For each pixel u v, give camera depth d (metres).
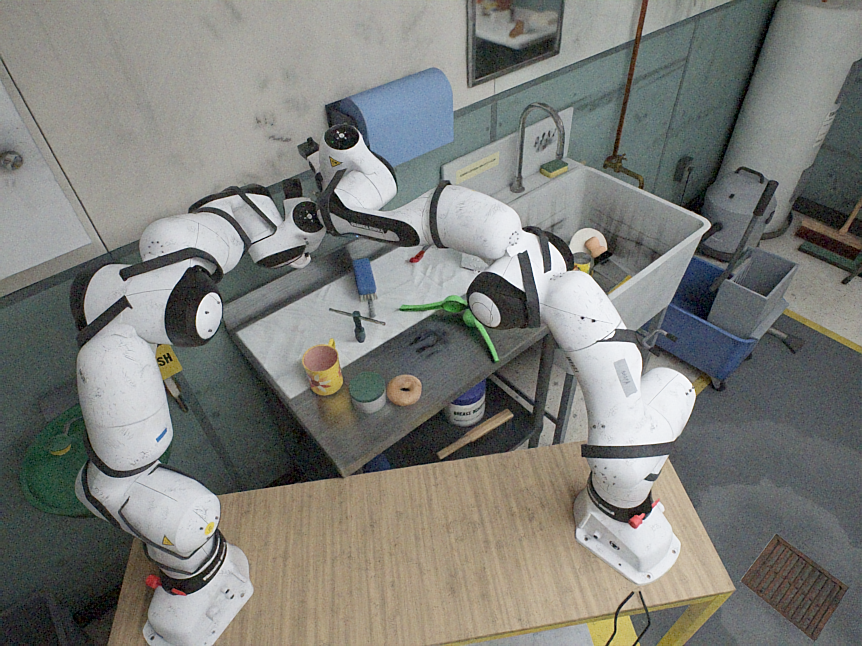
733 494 2.042
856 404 2.303
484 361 1.412
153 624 1.002
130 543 1.745
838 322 2.652
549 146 2.053
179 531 0.808
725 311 2.146
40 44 0.958
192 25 1.099
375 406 1.294
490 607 1.052
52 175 0.932
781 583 1.809
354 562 1.126
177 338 0.763
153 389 0.768
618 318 0.874
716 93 2.773
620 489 0.999
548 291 0.874
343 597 1.077
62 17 0.958
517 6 1.603
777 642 1.682
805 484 2.055
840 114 2.917
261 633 1.036
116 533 1.683
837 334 2.594
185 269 0.797
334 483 1.259
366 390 1.284
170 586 0.976
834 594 1.780
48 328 1.226
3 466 1.326
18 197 0.916
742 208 2.753
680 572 1.081
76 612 1.748
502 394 2.064
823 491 2.031
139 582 1.114
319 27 1.271
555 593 1.064
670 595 1.051
